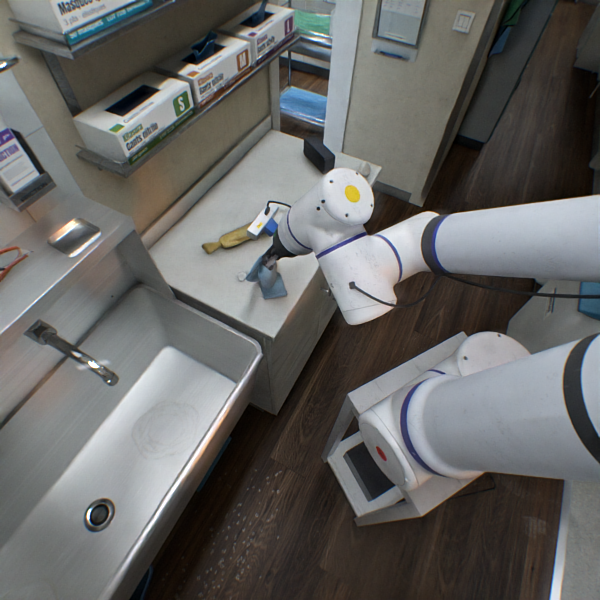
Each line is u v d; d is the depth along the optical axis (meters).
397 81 2.035
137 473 1.043
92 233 0.751
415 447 0.549
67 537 0.953
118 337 1.055
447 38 1.774
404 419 0.576
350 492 1.449
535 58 3.979
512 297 2.182
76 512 0.984
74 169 0.806
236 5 1.044
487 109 2.707
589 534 1.520
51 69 0.672
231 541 1.471
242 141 1.344
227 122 1.238
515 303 2.159
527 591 1.409
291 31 1.109
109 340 1.028
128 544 0.950
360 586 1.404
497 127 3.185
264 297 1.033
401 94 2.077
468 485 1.612
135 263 0.963
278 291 1.047
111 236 0.752
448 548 1.480
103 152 0.772
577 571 1.447
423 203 2.556
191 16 0.918
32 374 0.855
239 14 1.071
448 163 2.873
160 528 0.820
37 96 0.677
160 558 1.431
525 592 1.407
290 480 1.602
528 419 0.341
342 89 2.201
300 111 2.709
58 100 0.714
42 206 0.767
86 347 0.963
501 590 1.409
